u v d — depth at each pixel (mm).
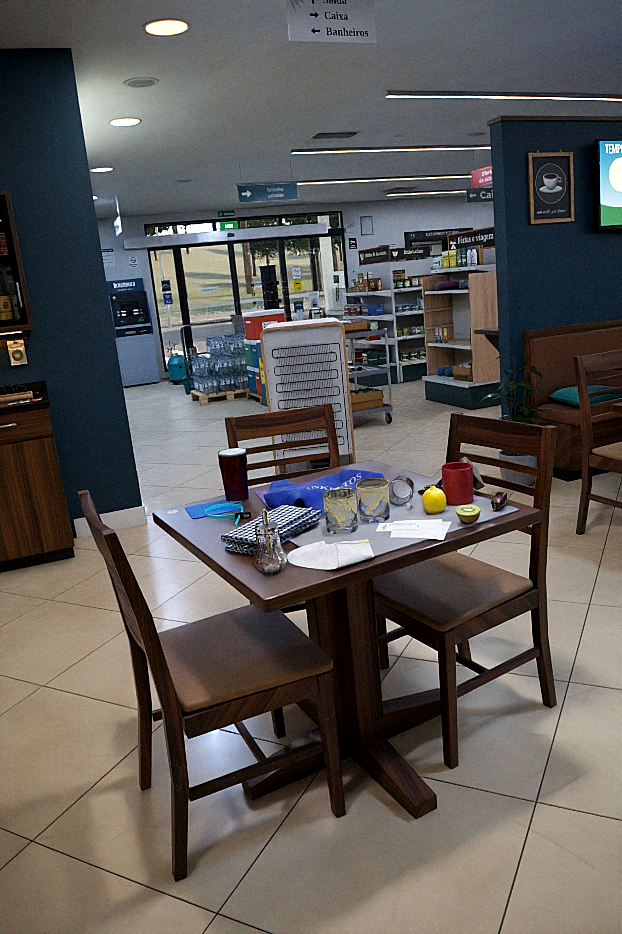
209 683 1686
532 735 2088
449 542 1645
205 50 4051
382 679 2470
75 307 4043
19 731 2359
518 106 6299
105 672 2696
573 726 2107
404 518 1807
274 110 5641
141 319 11523
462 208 13859
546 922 1473
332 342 4605
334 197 12045
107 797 2000
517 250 4422
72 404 4144
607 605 2821
